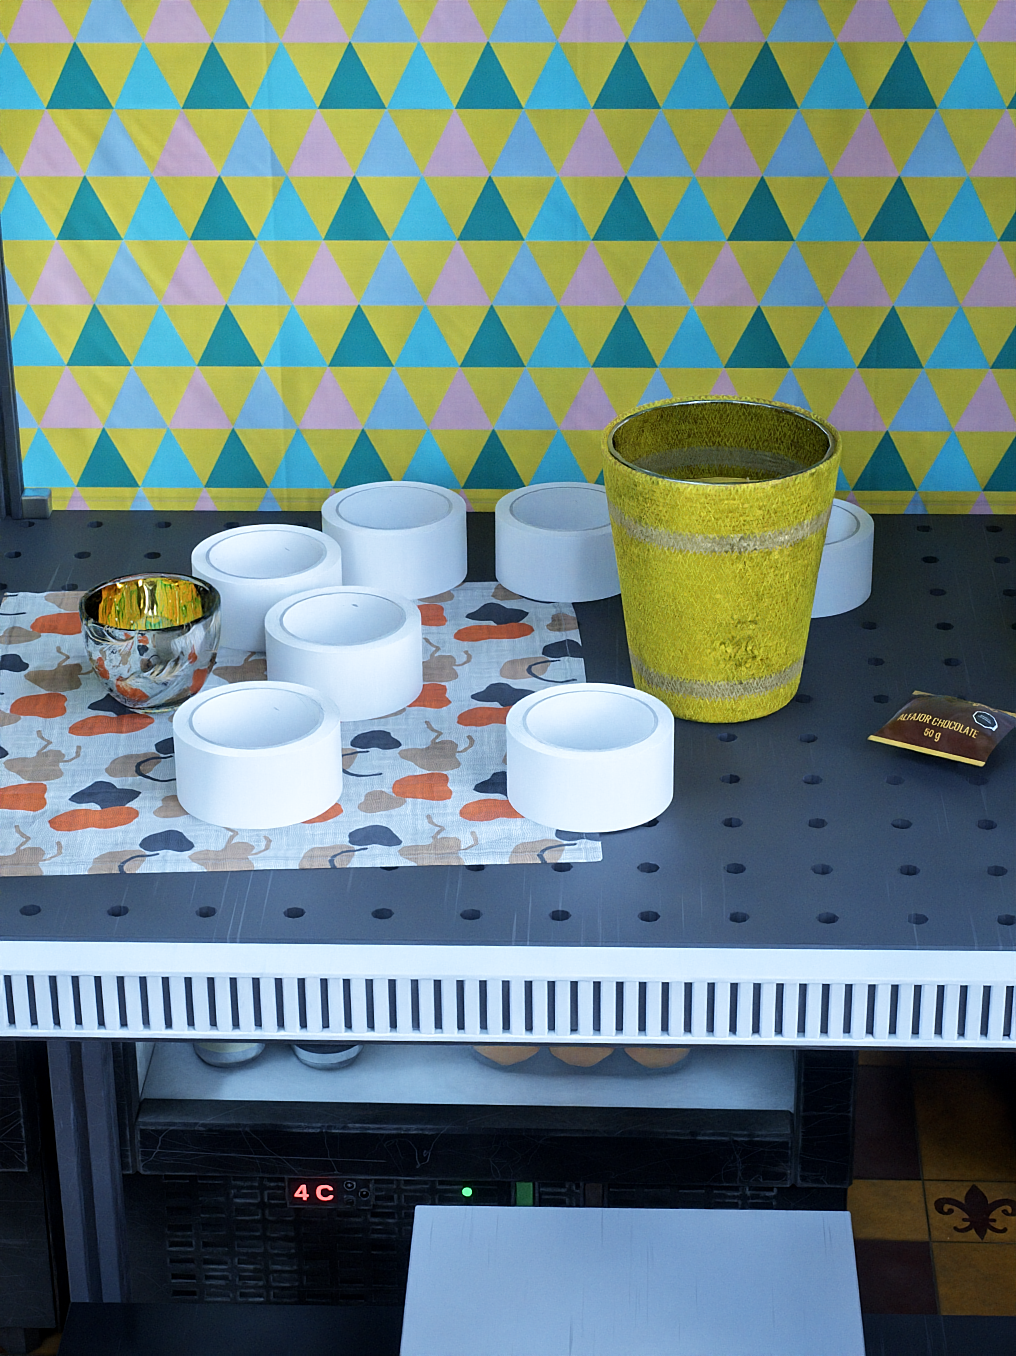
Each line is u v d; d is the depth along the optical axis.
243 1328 2.465
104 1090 2.407
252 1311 2.484
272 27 2.076
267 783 1.792
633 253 2.138
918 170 2.104
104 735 1.915
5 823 1.815
